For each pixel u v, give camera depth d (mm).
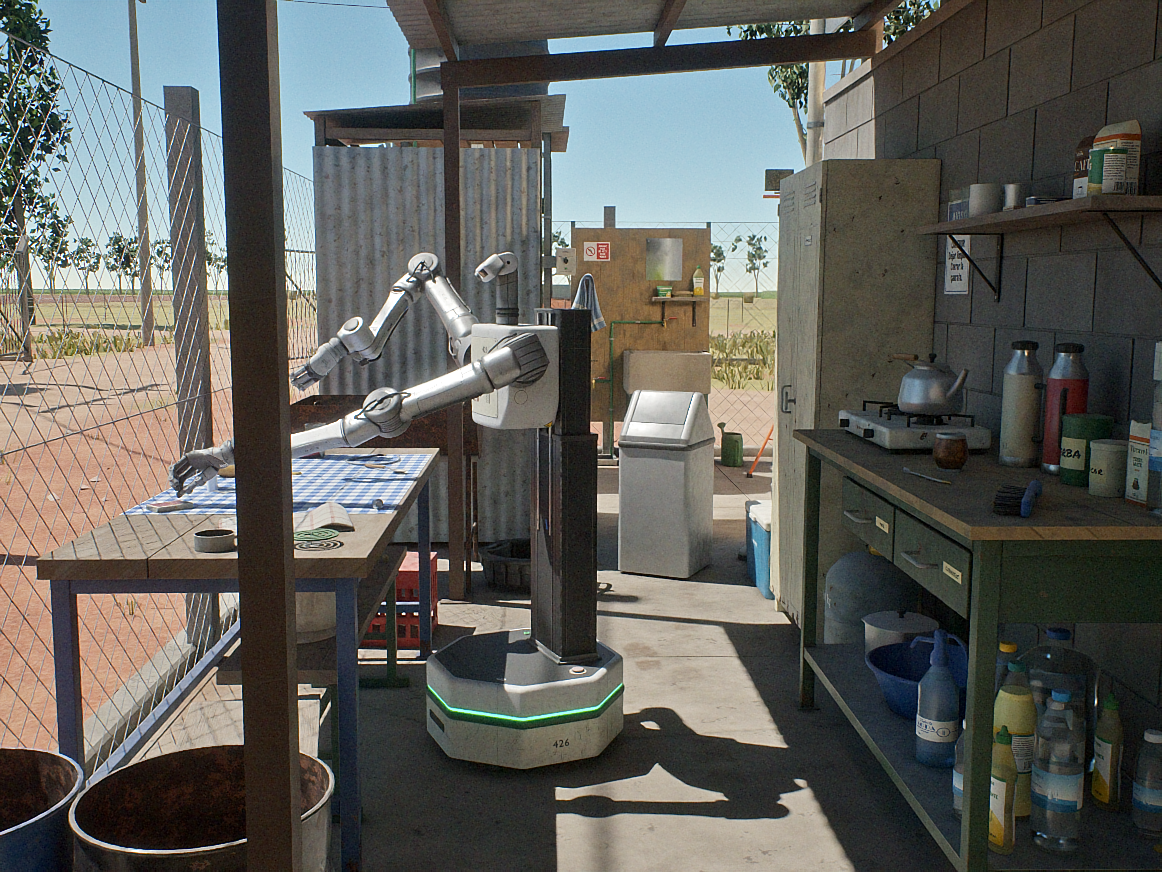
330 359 3370
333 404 5409
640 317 8864
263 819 1542
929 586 2409
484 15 4127
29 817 1989
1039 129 3109
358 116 5665
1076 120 2896
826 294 3905
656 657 4115
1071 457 2535
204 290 3922
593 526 3229
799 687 3642
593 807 2917
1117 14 2697
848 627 3740
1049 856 2270
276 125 1459
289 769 1534
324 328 5664
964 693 2887
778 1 4289
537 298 5676
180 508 2899
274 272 1450
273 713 1523
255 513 1488
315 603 2883
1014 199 2991
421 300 5669
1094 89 2804
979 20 3536
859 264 3896
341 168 5574
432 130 5578
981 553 2133
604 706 3170
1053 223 2880
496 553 5130
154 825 1950
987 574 2138
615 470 8451
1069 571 2193
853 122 4960
